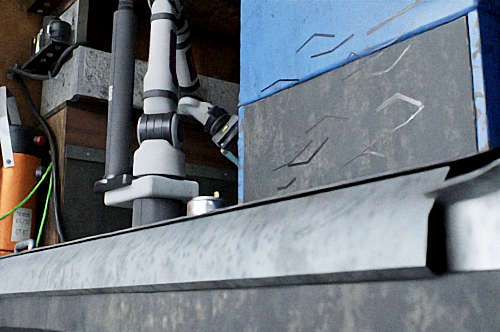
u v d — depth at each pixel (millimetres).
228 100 1828
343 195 303
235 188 1851
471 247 245
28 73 1667
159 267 402
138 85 1665
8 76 1740
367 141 787
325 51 871
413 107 736
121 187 1334
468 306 233
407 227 252
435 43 723
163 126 1322
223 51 2200
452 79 698
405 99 747
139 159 1312
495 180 235
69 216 1548
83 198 1577
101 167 1620
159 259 405
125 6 1465
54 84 1709
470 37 686
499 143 662
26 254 661
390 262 254
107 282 456
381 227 263
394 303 261
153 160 1299
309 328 298
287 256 306
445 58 709
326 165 839
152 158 1300
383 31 790
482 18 686
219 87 1817
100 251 495
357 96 811
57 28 1607
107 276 458
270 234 324
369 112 790
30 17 1814
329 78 857
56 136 1629
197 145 1806
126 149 1391
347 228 279
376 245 263
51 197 1599
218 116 1508
